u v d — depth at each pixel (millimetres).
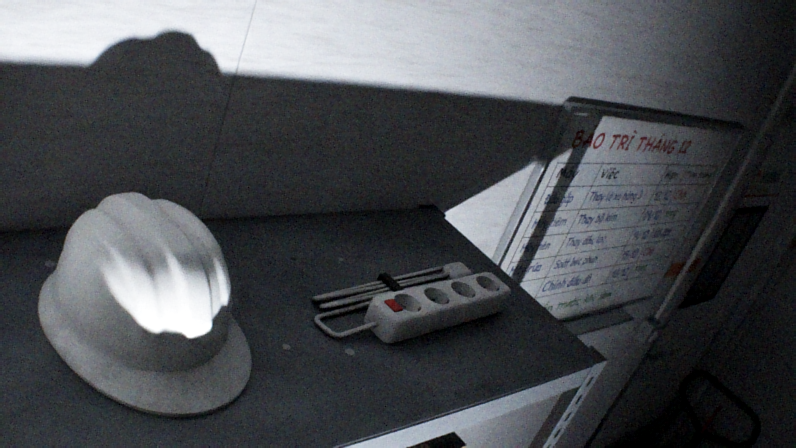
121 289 708
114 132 901
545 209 1604
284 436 756
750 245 3011
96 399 702
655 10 1459
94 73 838
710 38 1665
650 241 2066
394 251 1181
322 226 1169
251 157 1062
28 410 656
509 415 2215
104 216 748
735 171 2236
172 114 939
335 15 1005
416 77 1168
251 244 1052
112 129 897
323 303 990
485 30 1198
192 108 953
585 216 1735
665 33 1532
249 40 946
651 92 1635
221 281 774
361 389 865
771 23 1825
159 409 715
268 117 1039
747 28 1754
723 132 1966
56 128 847
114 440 668
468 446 2165
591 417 2744
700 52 1672
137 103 898
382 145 1212
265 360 849
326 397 832
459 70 1217
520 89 1343
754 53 1858
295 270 1034
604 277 2007
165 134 950
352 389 860
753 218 2905
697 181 2039
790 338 3389
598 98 1516
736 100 1947
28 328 747
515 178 1498
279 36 970
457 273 1145
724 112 1940
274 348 874
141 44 855
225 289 777
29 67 782
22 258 840
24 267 827
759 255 3193
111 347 720
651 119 1659
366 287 1038
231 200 1085
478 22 1178
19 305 771
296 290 993
